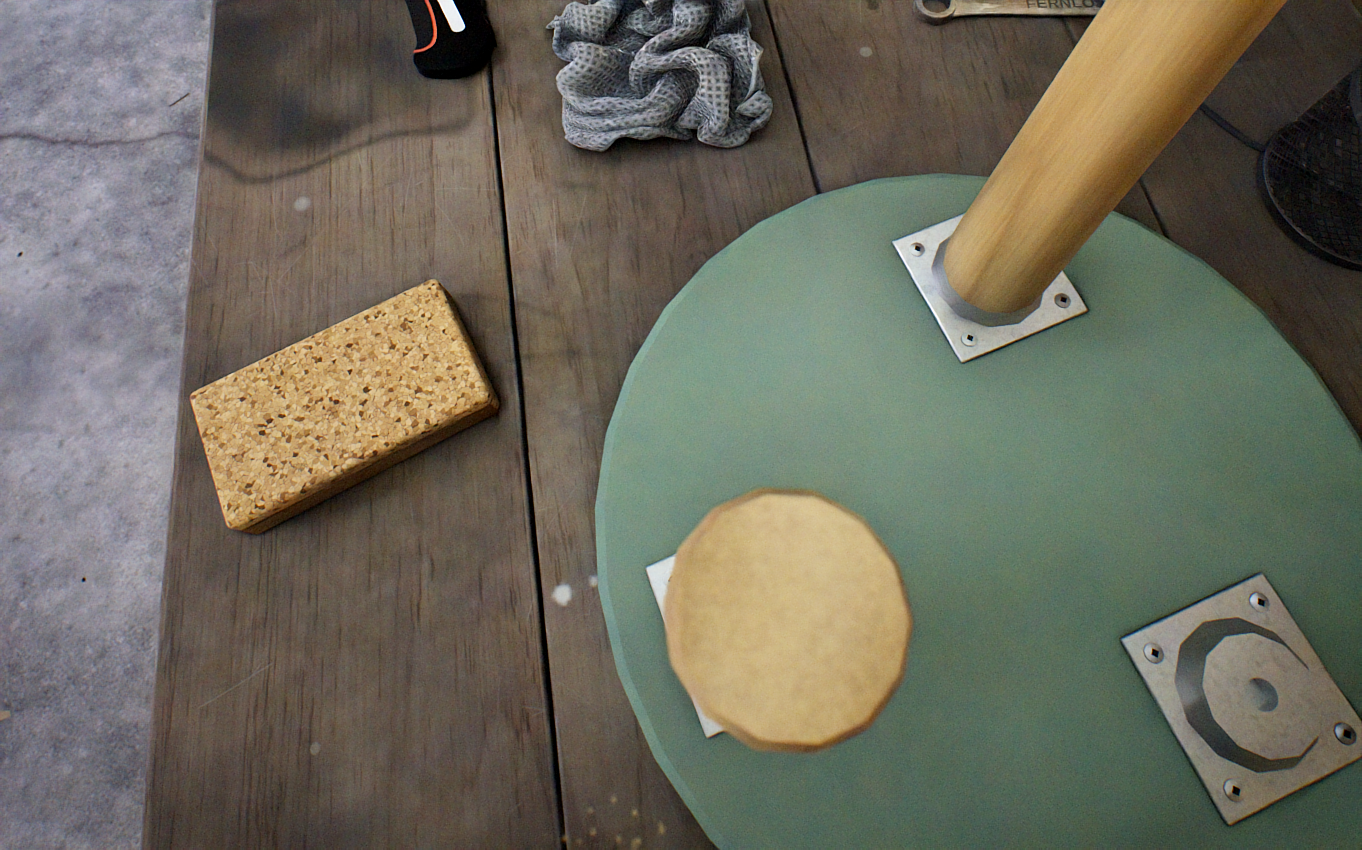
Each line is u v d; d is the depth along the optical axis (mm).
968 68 542
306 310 484
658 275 487
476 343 472
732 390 430
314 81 554
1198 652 364
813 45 554
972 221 391
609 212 505
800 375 432
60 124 1536
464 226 504
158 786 385
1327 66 535
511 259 494
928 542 395
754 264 459
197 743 392
